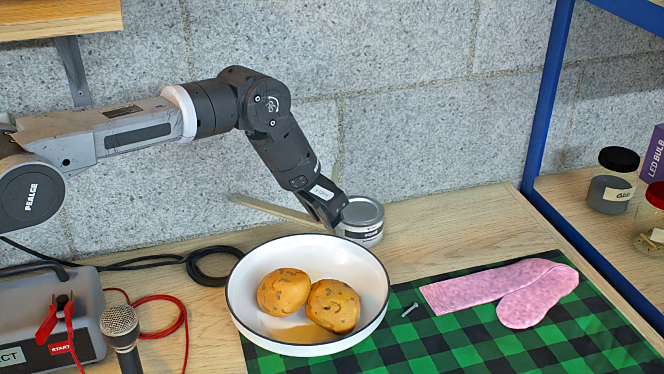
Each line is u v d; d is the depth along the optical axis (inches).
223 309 36.76
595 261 41.44
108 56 34.30
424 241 41.88
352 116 40.85
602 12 42.30
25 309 32.12
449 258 40.44
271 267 38.18
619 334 34.99
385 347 34.25
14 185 20.04
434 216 44.17
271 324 35.15
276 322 35.27
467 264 39.95
